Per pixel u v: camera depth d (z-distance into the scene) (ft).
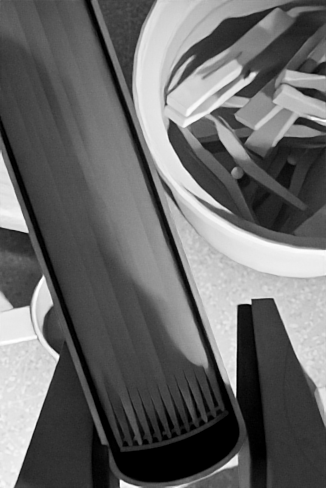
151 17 1.666
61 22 0.528
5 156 0.523
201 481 1.714
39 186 0.528
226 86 1.789
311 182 1.838
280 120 1.767
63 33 0.528
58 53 0.528
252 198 1.805
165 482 0.522
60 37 0.528
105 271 0.528
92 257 0.528
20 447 1.724
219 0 1.765
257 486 0.522
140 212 0.528
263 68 1.839
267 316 0.589
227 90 1.785
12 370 1.756
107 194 0.528
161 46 1.686
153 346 0.528
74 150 0.528
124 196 0.528
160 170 1.607
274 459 0.506
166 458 0.579
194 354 0.527
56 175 0.528
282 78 1.696
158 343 0.528
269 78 1.887
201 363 0.527
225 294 1.795
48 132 0.528
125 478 0.522
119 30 1.917
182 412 0.527
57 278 0.528
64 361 0.564
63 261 0.528
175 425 0.527
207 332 0.523
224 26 1.831
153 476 0.534
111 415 0.527
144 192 0.528
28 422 1.734
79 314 0.528
